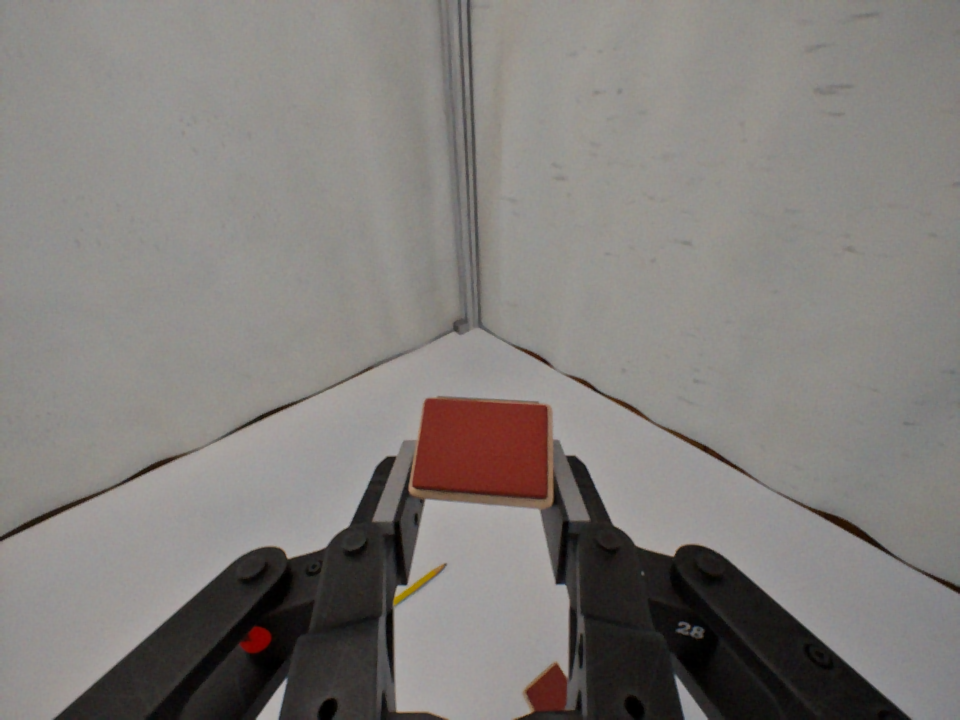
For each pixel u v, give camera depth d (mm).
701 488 478
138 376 465
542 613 363
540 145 533
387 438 567
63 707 308
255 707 62
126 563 412
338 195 544
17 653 341
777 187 347
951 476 341
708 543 417
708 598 61
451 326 844
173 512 467
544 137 522
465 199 663
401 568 84
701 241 423
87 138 356
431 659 334
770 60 316
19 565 411
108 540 436
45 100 327
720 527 432
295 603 65
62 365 418
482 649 339
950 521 349
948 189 270
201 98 394
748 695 62
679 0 346
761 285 394
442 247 724
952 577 369
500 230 666
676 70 370
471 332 837
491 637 347
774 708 61
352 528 75
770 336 412
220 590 62
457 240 726
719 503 459
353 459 534
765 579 383
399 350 765
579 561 68
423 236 678
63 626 360
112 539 437
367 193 571
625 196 472
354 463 528
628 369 587
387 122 539
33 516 461
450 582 389
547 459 85
